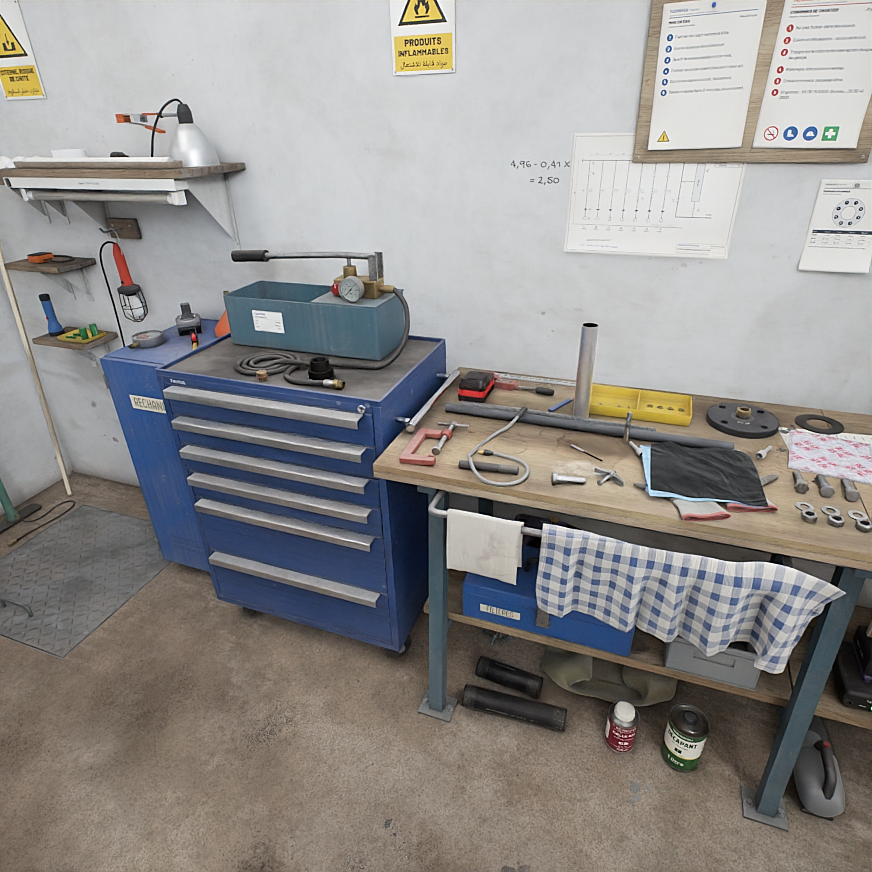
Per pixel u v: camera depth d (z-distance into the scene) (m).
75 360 2.593
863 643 1.356
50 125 2.065
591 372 1.436
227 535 1.813
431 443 1.417
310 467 1.556
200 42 1.741
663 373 1.712
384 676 1.854
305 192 1.844
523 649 1.935
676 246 1.541
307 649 1.956
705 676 1.425
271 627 2.044
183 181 1.679
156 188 1.678
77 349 2.302
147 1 1.740
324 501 1.582
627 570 1.139
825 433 1.410
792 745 1.352
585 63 1.431
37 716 1.757
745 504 1.151
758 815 1.459
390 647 1.786
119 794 1.547
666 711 1.723
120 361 1.852
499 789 1.536
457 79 1.546
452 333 1.890
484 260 1.743
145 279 2.237
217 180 1.890
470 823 1.464
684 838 1.422
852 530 1.091
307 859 1.401
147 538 2.498
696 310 1.601
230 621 2.073
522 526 1.206
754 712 1.714
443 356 1.755
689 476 1.236
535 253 1.682
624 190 1.527
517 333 1.813
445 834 1.443
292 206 1.882
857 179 1.351
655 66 1.376
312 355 1.681
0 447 2.625
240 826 1.470
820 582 1.035
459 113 1.582
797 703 1.305
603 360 1.757
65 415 2.801
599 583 1.189
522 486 1.245
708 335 1.620
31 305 2.529
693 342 1.643
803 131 1.334
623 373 1.754
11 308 2.580
